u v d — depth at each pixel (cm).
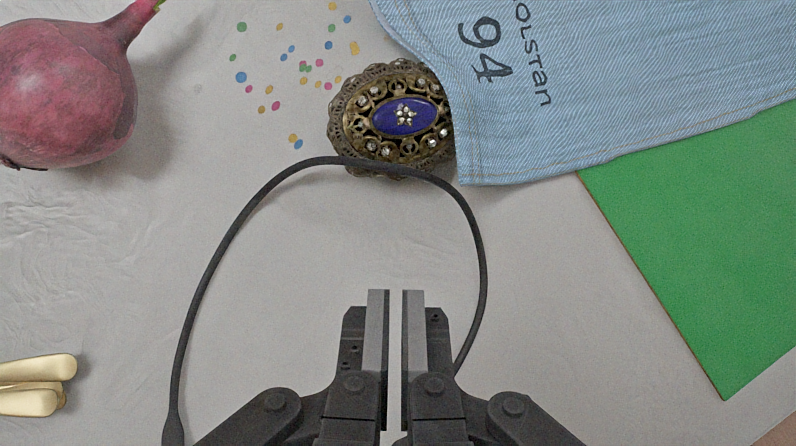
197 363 35.8
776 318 40.9
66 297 34.7
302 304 36.7
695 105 39.5
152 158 35.3
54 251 34.6
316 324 36.8
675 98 39.3
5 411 33.0
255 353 36.3
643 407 40.0
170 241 35.5
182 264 35.6
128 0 34.9
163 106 35.3
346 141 33.1
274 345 36.5
